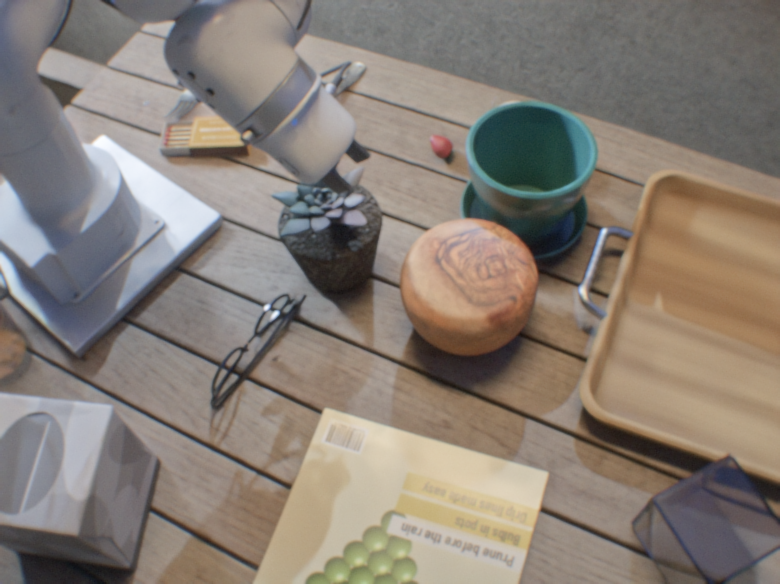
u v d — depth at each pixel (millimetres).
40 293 779
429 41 1012
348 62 651
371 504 650
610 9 836
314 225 674
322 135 598
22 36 601
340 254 696
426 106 894
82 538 541
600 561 611
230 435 698
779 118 838
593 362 674
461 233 684
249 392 719
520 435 675
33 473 557
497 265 661
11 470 560
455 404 696
